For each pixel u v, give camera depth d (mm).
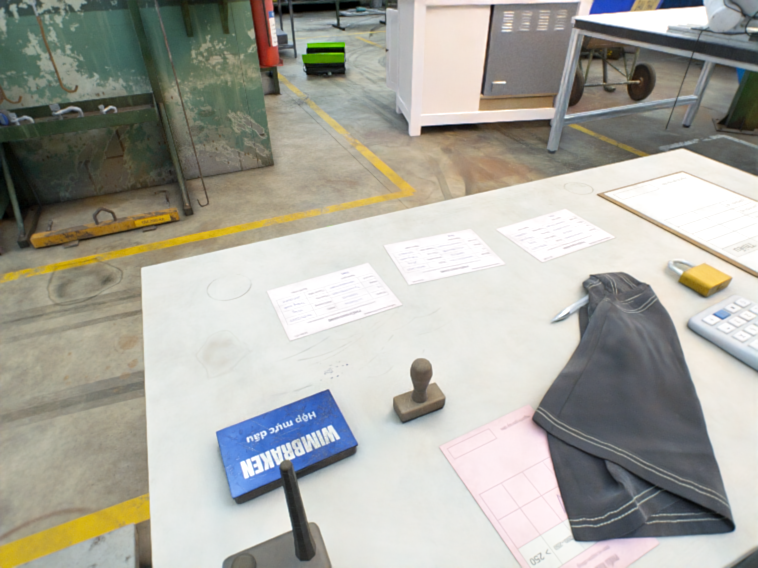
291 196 2510
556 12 2927
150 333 546
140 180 2596
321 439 411
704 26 1948
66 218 2347
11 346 1600
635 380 448
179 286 620
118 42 2210
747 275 623
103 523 1105
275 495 384
